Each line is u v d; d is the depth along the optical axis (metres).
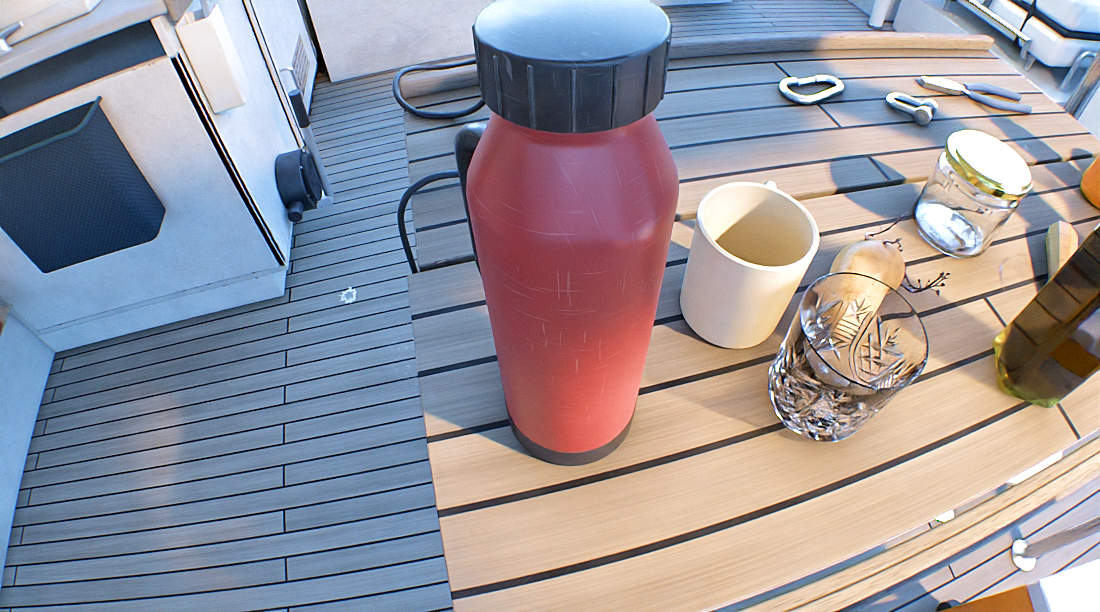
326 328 1.335
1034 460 0.319
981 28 1.947
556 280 0.197
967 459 0.326
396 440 1.152
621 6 0.161
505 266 0.204
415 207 0.495
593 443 0.319
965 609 0.335
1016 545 0.910
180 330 1.350
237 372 1.265
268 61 1.364
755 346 0.392
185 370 1.272
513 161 0.177
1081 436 0.325
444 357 0.397
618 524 0.321
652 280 0.218
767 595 0.927
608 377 0.259
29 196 0.831
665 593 0.295
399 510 1.059
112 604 0.917
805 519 0.314
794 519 0.315
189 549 1.001
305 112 1.266
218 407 1.207
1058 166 0.525
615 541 0.315
